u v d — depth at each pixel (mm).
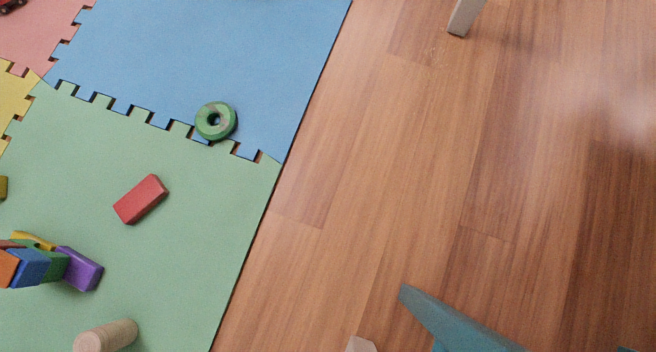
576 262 472
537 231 484
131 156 499
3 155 497
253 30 557
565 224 487
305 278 466
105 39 553
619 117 534
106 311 440
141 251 462
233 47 548
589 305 456
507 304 457
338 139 518
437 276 467
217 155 500
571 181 504
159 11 568
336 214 489
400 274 468
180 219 475
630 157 515
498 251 477
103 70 537
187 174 492
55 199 480
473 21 521
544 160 513
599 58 563
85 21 563
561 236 482
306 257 473
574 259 473
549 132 525
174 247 465
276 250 475
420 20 576
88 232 468
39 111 518
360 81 544
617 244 479
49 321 435
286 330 448
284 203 493
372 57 556
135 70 537
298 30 557
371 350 394
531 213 491
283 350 441
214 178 491
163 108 519
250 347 441
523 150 517
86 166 494
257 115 517
